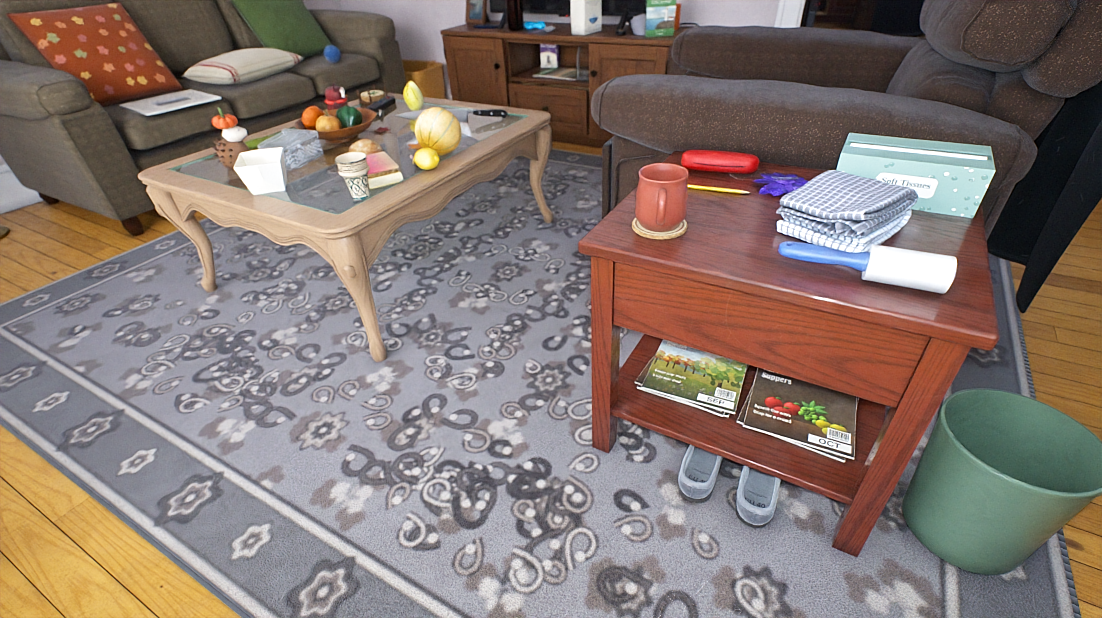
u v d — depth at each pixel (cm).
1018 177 105.8
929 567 99.8
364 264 137.3
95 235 234.0
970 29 104.4
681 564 102.1
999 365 141.8
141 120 219.8
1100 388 134.8
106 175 212.9
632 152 136.4
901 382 78.8
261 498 118.9
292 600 100.3
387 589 101.0
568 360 151.3
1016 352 145.5
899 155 94.4
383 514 114.0
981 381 137.4
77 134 202.2
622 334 159.7
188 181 157.2
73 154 205.6
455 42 300.7
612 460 122.4
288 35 295.0
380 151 163.0
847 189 88.2
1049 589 96.0
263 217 139.4
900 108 109.1
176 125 228.5
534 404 138.0
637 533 107.6
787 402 114.0
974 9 104.1
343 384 147.7
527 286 183.6
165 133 225.7
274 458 127.8
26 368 160.3
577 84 280.7
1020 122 113.7
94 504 121.0
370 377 149.5
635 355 130.1
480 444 128.1
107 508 119.5
